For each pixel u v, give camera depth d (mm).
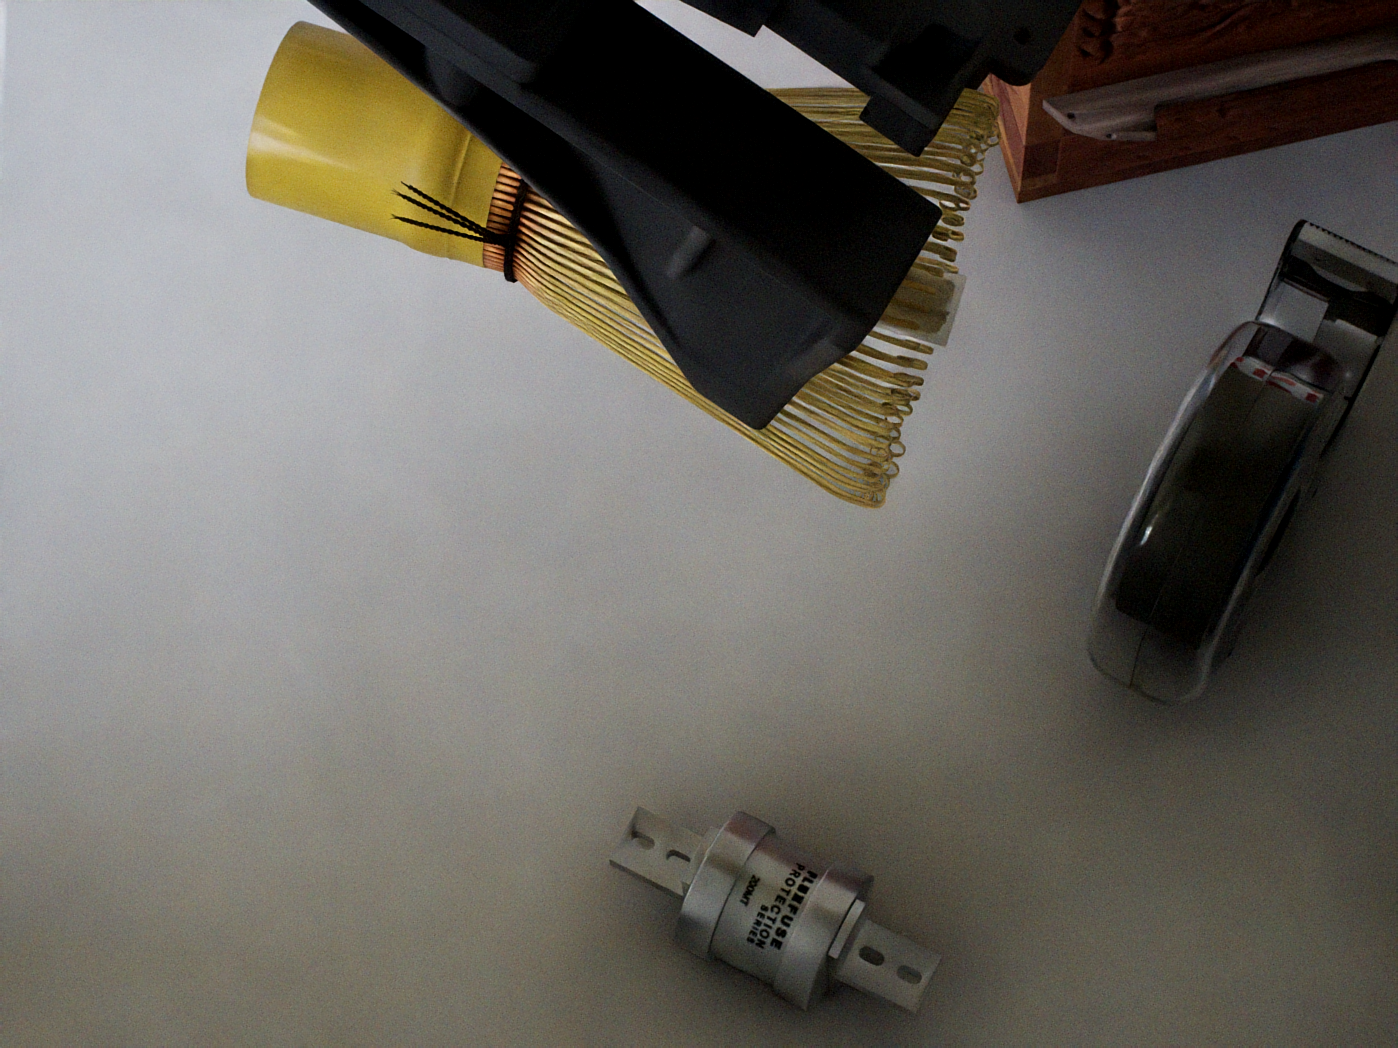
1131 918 681
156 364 735
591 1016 677
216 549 718
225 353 736
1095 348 729
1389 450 717
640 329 508
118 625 713
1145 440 720
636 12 432
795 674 703
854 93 510
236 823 695
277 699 705
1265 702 697
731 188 427
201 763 700
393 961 683
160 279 743
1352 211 739
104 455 728
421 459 725
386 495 722
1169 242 738
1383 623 703
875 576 711
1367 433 719
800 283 426
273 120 513
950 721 698
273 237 746
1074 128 700
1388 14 702
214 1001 681
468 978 681
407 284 741
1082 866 685
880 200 433
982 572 710
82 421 731
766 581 711
